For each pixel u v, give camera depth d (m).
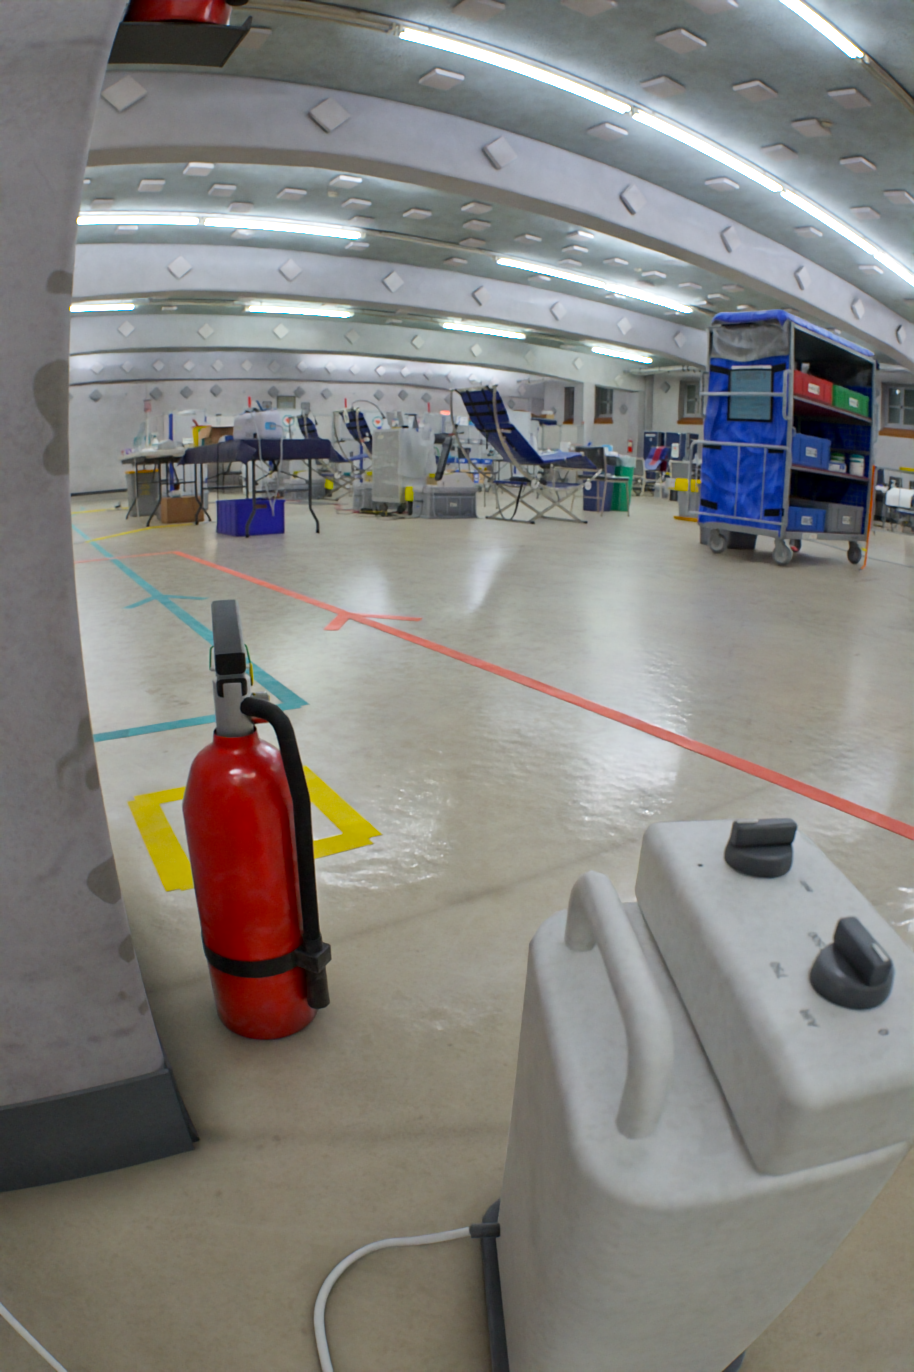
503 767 1.342
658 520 8.362
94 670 1.898
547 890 0.951
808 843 0.344
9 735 0.382
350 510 8.299
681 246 7.404
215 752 0.605
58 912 0.424
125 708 1.603
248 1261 0.422
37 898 0.414
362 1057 0.654
